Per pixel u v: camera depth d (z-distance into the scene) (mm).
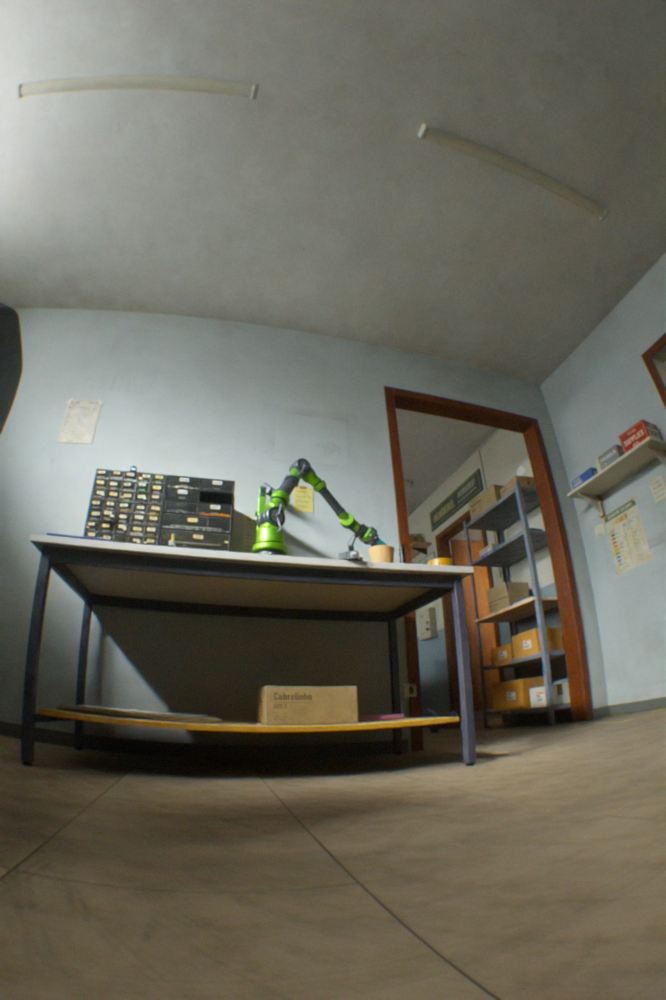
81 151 1603
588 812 628
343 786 1222
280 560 1518
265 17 1115
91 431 2312
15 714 1655
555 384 3349
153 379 2554
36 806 666
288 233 2280
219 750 1868
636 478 2524
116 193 1891
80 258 2245
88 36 1026
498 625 3873
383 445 2803
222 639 2092
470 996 199
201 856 559
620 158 1622
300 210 2139
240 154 1791
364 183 1986
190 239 2257
